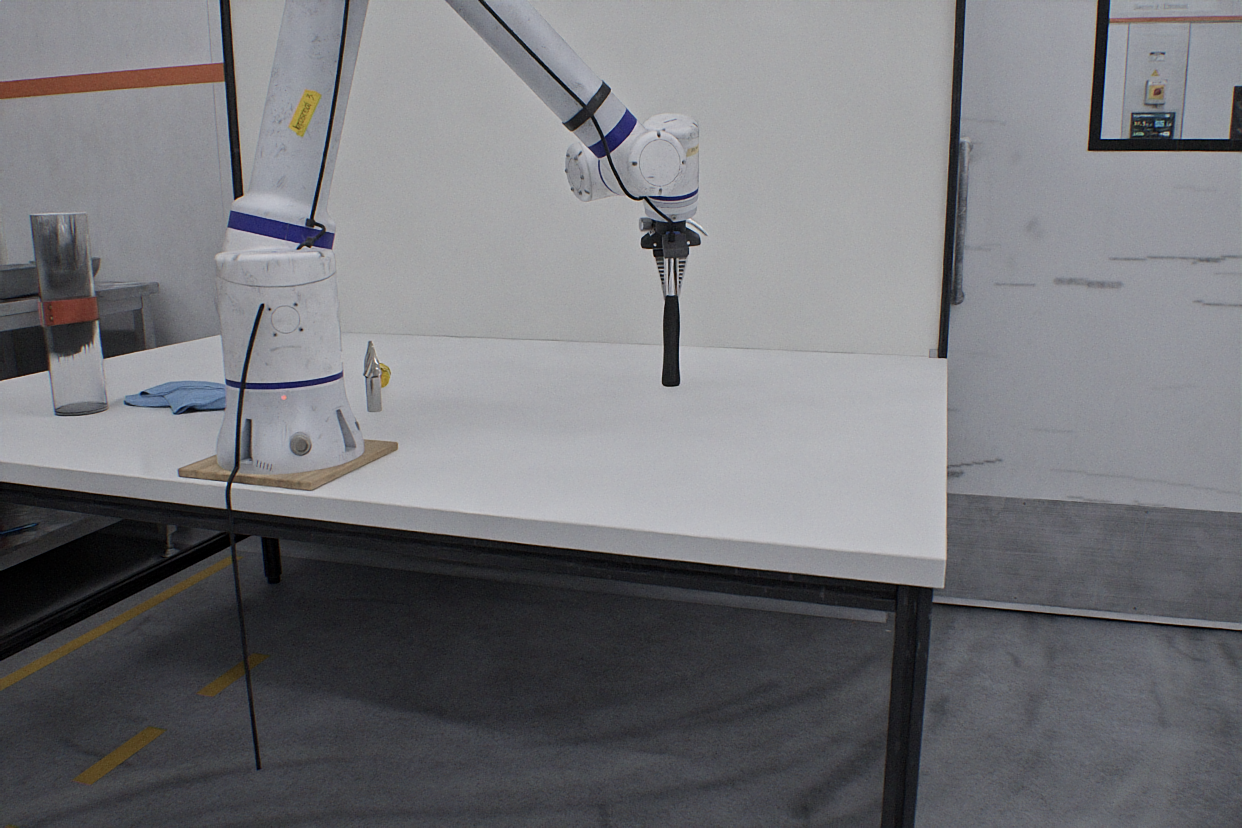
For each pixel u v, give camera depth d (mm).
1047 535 2568
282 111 1407
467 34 2388
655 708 2178
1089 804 1797
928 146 2115
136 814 1789
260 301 1242
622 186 1523
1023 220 2423
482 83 2403
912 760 1060
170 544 3110
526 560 1158
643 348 2352
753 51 2187
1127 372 2428
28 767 1932
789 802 1830
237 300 1247
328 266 1293
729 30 2194
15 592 2816
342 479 1291
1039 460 2535
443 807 1823
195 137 2915
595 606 2724
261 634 2553
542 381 1952
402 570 2993
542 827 1764
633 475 1300
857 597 1041
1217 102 5609
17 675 2315
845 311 2247
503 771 1940
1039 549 2582
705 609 2698
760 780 1902
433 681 2305
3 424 1620
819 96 2164
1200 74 5604
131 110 2961
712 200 2288
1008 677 2290
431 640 2520
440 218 2516
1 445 1479
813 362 2143
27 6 2992
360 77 2502
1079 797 1820
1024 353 2490
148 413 1695
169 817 1782
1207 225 2305
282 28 1412
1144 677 2271
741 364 2125
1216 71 5576
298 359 1271
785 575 1061
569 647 2478
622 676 2326
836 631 2551
